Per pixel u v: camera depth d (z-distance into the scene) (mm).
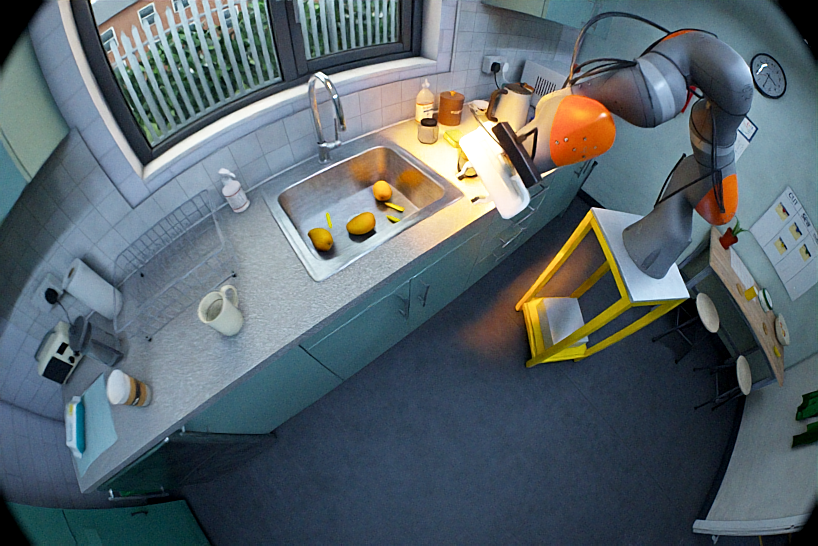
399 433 1259
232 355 545
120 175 440
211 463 777
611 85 321
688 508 788
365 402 1334
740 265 998
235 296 583
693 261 1471
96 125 290
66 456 394
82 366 446
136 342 528
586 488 1054
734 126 208
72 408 326
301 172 869
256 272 661
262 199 804
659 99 260
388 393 1364
